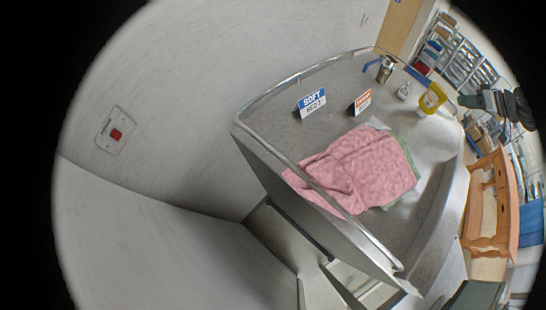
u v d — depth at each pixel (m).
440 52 1.030
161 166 0.330
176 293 0.186
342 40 0.448
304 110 0.349
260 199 1.254
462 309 0.176
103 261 0.077
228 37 0.202
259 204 1.293
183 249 0.315
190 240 0.380
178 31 0.103
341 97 0.386
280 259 1.231
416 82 0.445
